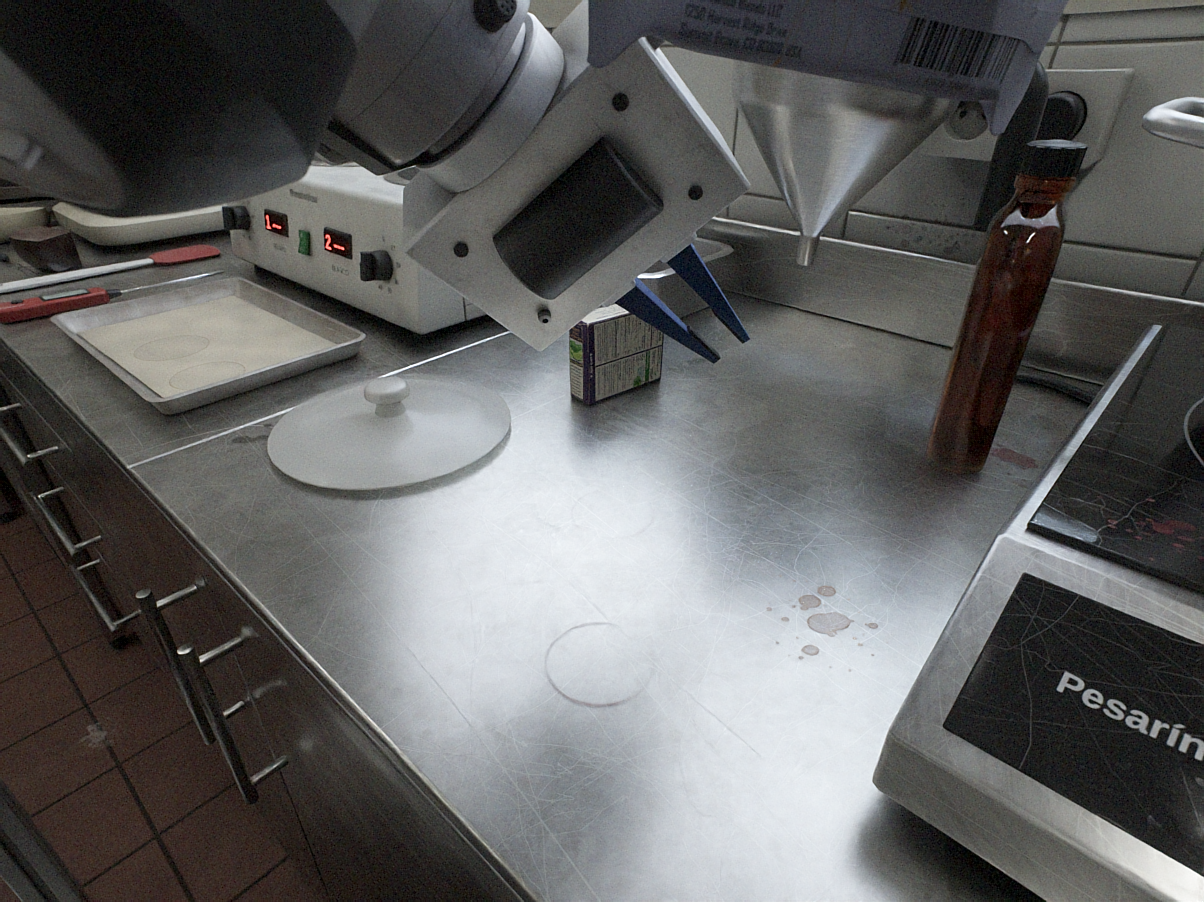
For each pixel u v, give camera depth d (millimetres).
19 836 825
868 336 725
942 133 610
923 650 354
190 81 103
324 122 135
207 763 1306
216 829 1198
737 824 276
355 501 469
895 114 473
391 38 210
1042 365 646
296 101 119
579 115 255
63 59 95
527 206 280
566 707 325
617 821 277
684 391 612
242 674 649
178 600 617
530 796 286
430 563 413
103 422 566
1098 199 594
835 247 736
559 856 265
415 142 238
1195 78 531
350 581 400
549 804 283
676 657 351
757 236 794
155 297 784
